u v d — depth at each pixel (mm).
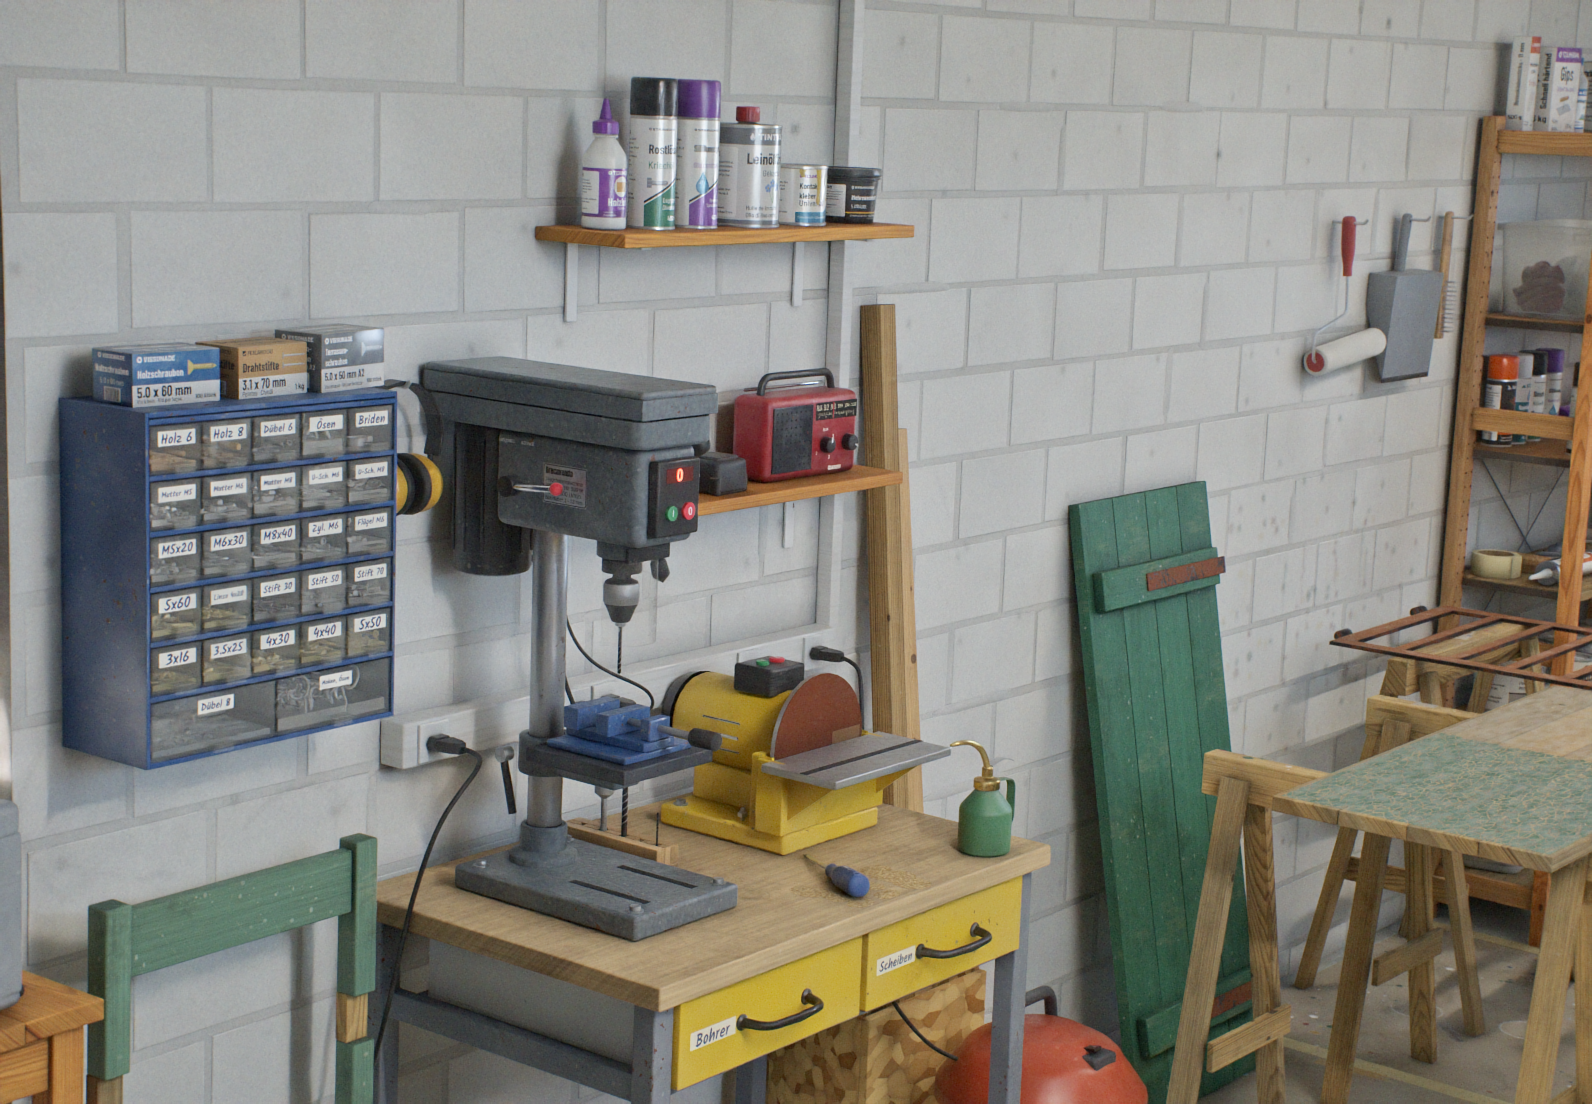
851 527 4247
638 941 3300
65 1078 2984
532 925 3346
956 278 4378
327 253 3308
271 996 3414
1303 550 5490
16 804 2900
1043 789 4822
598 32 3633
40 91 2959
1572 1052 5334
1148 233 4833
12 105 2936
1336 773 4330
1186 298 4973
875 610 4234
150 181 3088
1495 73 5865
